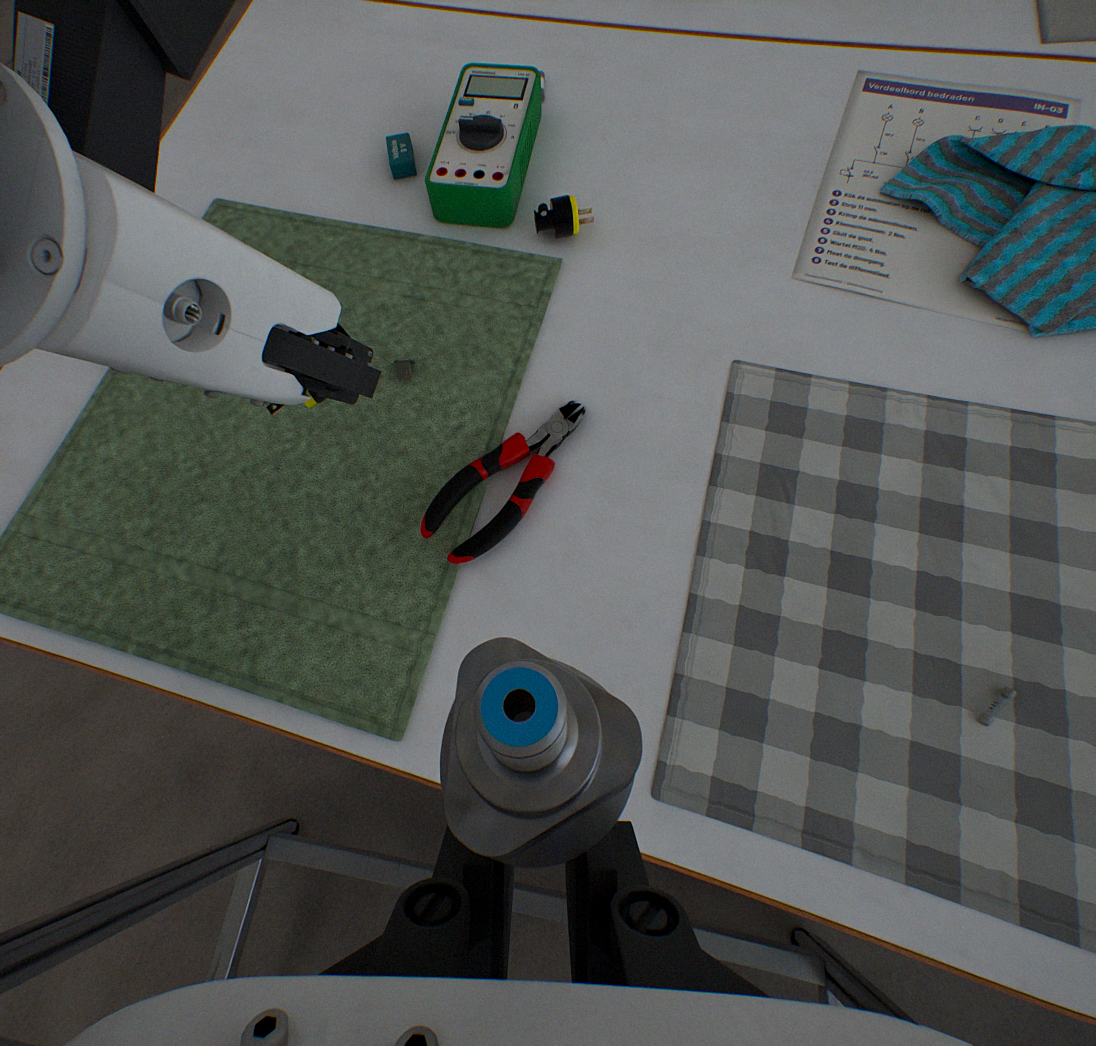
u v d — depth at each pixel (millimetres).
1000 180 525
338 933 1081
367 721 400
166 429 500
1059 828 352
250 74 674
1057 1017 970
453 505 442
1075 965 330
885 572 414
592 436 472
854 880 350
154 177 165
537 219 530
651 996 56
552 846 86
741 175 563
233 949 967
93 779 1214
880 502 433
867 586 411
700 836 363
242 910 986
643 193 565
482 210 542
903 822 358
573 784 76
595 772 81
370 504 460
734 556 426
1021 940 335
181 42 149
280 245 570
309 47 685
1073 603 397
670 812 370
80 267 131
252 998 56
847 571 416
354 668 414
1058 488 427
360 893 1101
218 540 458
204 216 591
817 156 564
